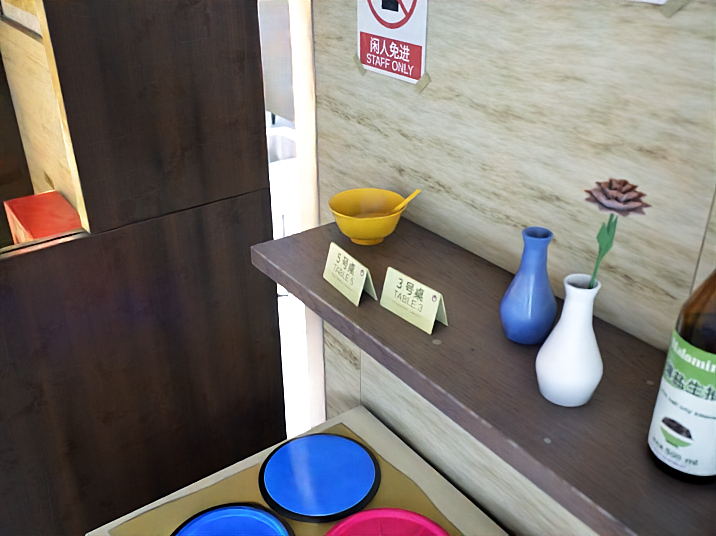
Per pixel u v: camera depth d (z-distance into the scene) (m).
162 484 1.475
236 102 1.255
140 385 1.350
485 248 1.004
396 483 1.225
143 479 1.439
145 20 1.106
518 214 0.933
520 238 0.942
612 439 0.678
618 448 0.668
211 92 1.218
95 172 1.146
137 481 1.431
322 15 1.171
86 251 1.186
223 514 1.156
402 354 0.803
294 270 0.982
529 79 0.856
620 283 0.830
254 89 1.267
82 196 1.149
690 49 0.687
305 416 2.760
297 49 1.257
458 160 0.999
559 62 0.814
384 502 1.188
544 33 0.820
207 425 1.491
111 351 1.285
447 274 0.969
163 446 1.439
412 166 1.087
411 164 1.088
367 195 1.095
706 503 0.608
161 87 1.161
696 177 0.718
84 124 1.107
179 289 1.325
